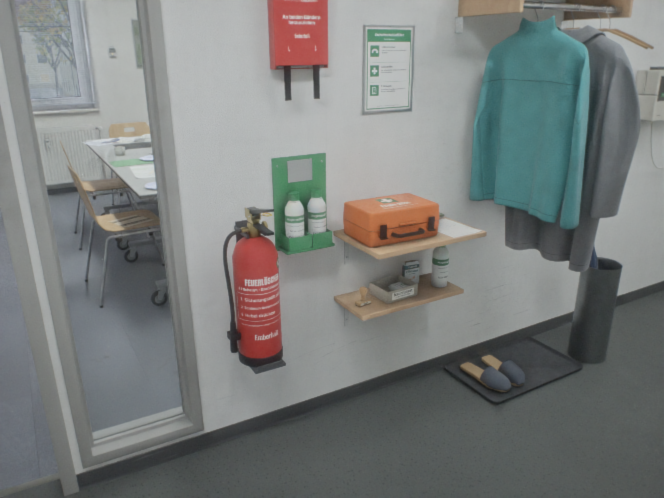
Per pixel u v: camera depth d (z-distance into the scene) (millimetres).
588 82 1910
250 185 1972
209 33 1752
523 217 2458
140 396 2532
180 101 1770
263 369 1994
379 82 2099
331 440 2234
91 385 2618
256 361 1997
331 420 2356
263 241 1901
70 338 1855
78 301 3514
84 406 1948
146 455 2077
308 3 1829
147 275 3916
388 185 2267
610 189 2083
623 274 3309
